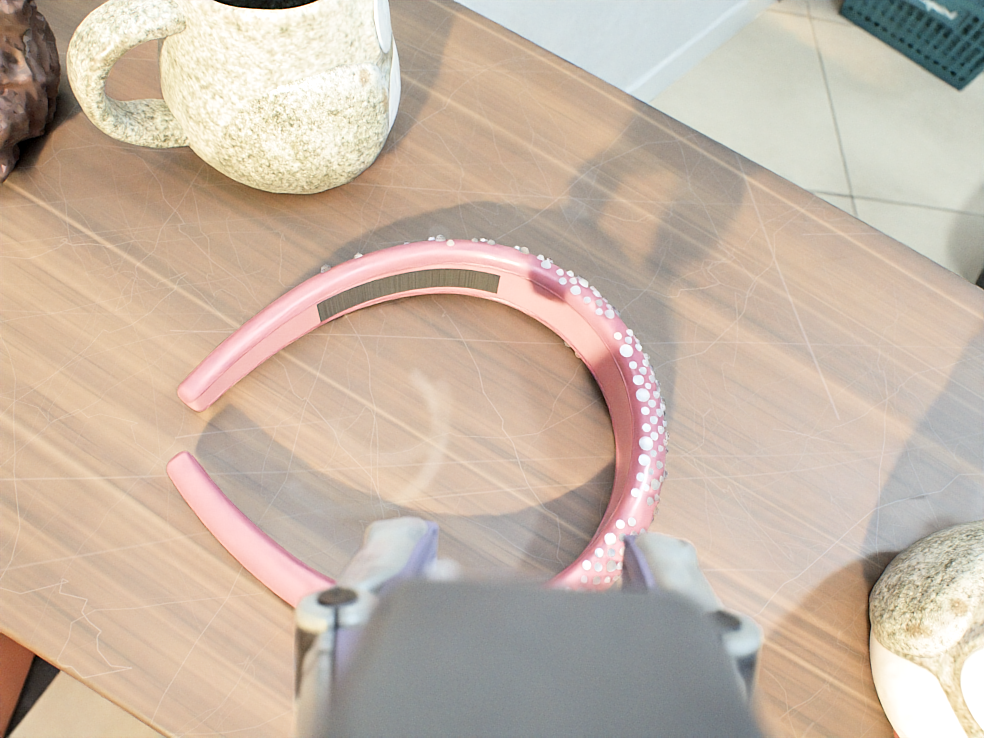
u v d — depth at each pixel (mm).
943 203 1864
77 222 306
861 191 1828
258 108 275
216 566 262
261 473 278
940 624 242
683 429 316
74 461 268
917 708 251
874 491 320
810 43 2020
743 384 330
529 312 316
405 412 297
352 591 115
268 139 285
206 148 298
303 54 265
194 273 306
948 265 1782
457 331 316
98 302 293
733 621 113
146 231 309
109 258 302
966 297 373
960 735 239
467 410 302
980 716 230
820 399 333
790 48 1996
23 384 275
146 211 313
